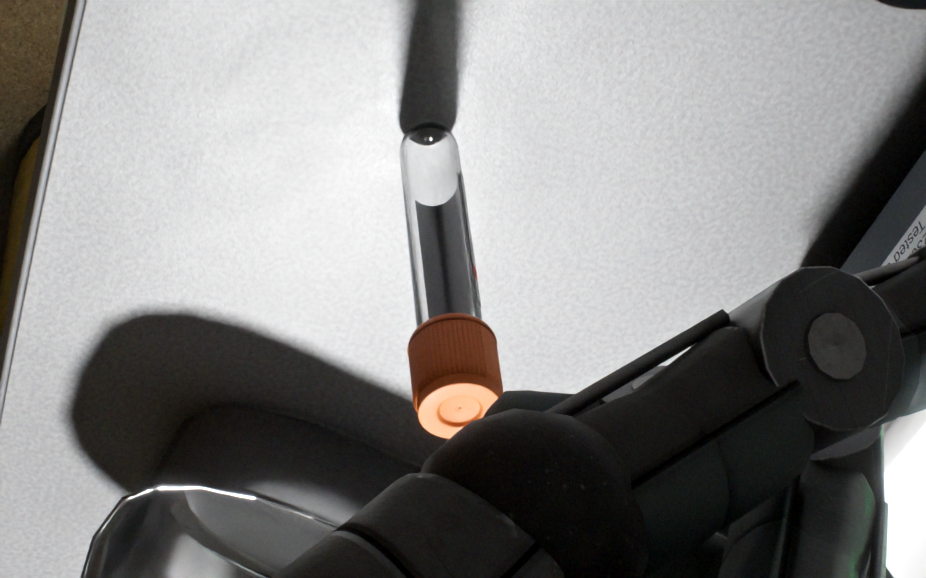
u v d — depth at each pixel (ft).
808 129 1.262
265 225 1.273
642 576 0.611
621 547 0.582
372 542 0.556
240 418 1.385
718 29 1.188
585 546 0.575
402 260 1.313
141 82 1.168
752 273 1.363
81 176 1.220
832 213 1.326
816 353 0.640
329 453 1.409
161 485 1.292
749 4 1.176
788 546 0.645
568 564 0.571
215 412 1.390
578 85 1.211
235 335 1.351
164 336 1.343
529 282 1.344
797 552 0.646
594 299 1.365
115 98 1.175
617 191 1.286
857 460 0.719
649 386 0.637
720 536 0.845
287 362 1.379
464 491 0.572
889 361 0.653
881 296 0.683
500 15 1.161
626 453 0.606
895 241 1.240
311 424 1.427
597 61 1.198
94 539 1.328
